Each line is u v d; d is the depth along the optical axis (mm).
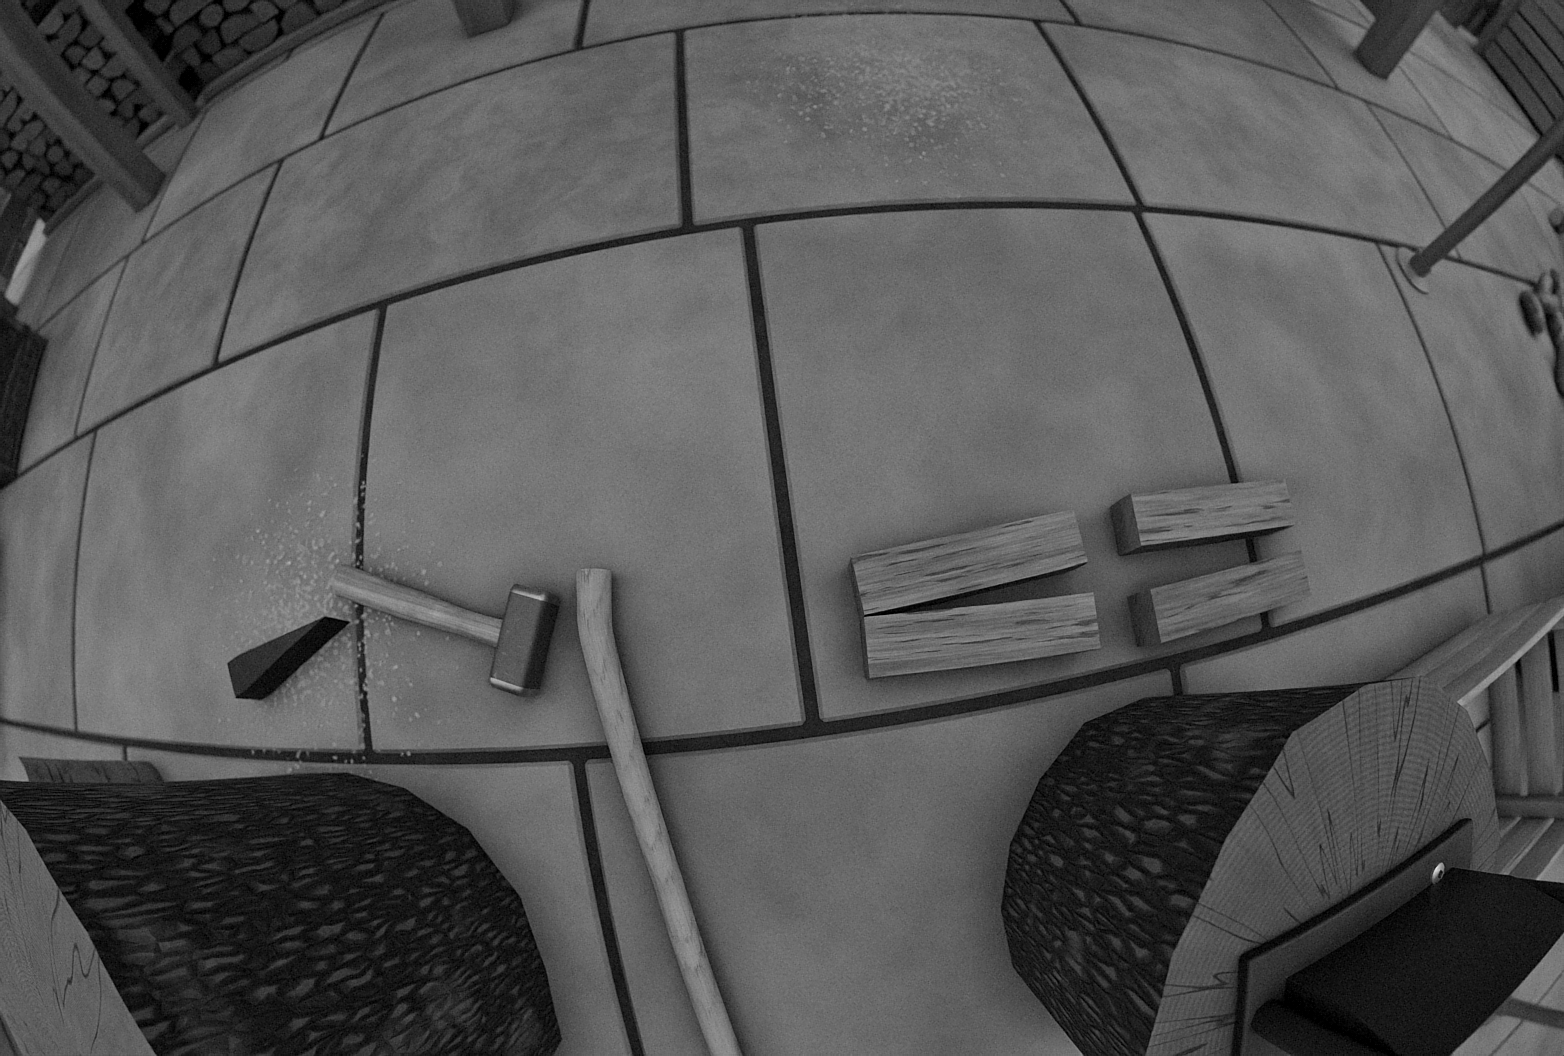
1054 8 818
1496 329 700
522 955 481
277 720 559
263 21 765
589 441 630
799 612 597
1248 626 586
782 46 771
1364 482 623
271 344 674
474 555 603
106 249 763
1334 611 593
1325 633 583
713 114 735
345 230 708
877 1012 503
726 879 536
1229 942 249
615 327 659
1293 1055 184
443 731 563
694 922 504
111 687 554
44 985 93
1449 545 604
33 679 543
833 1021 501
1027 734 565
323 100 796
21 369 630
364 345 662
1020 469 623
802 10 797
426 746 559
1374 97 842
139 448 639
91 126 505
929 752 563
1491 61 1051
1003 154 720
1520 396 669
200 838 254
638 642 586
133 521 612
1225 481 622
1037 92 754
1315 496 618
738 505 615
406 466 625
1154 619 544
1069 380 646
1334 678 571
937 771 559
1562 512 618
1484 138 883
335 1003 240
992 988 507
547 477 621
